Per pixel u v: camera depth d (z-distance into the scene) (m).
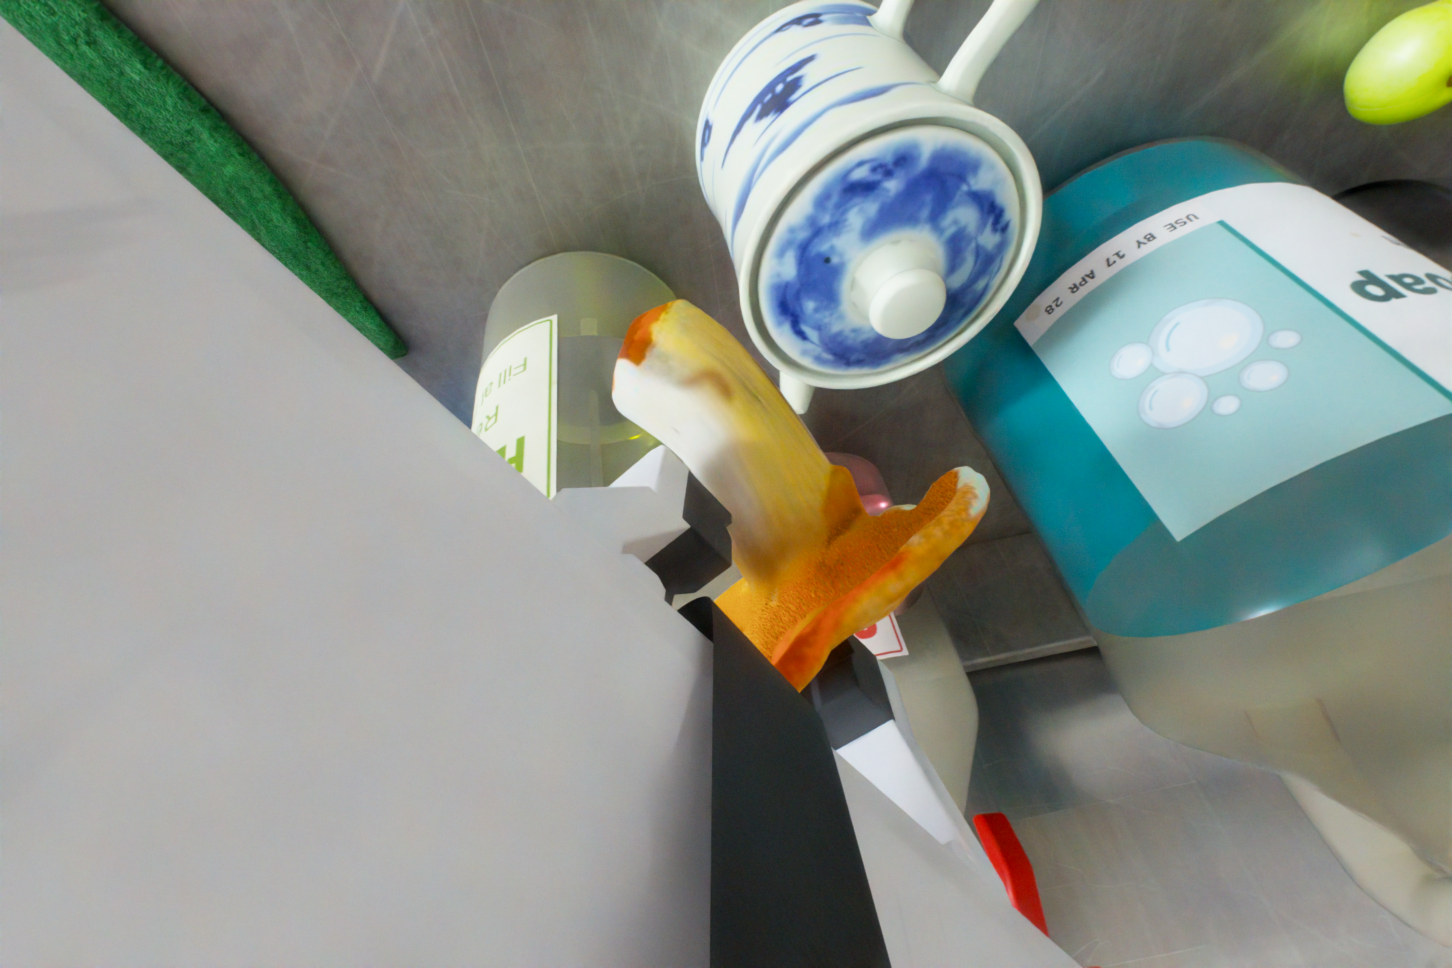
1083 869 0.361
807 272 0.163
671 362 0.102
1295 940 0.330
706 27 0.198
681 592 0.083
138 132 0.192
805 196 0.150
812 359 0.189
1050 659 0.436
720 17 0.196
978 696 0.427
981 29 0.140
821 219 0.153
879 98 0.145
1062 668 0.431
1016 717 0.416
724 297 0.275
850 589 0.085
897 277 0.153
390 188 0.220
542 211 0.234
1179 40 0.222
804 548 0.093
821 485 0.098
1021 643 0.421
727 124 0.188
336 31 0.185
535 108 0.208
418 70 0.195
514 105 0.206
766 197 0.152
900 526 0.097
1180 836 0.364
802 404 0.208
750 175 0.166
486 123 0.209
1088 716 0.410
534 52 0.196
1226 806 0.370
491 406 0.204
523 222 0.236
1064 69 0.224
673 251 0.254
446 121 0.207
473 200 0.227
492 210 0.231
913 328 0.163
